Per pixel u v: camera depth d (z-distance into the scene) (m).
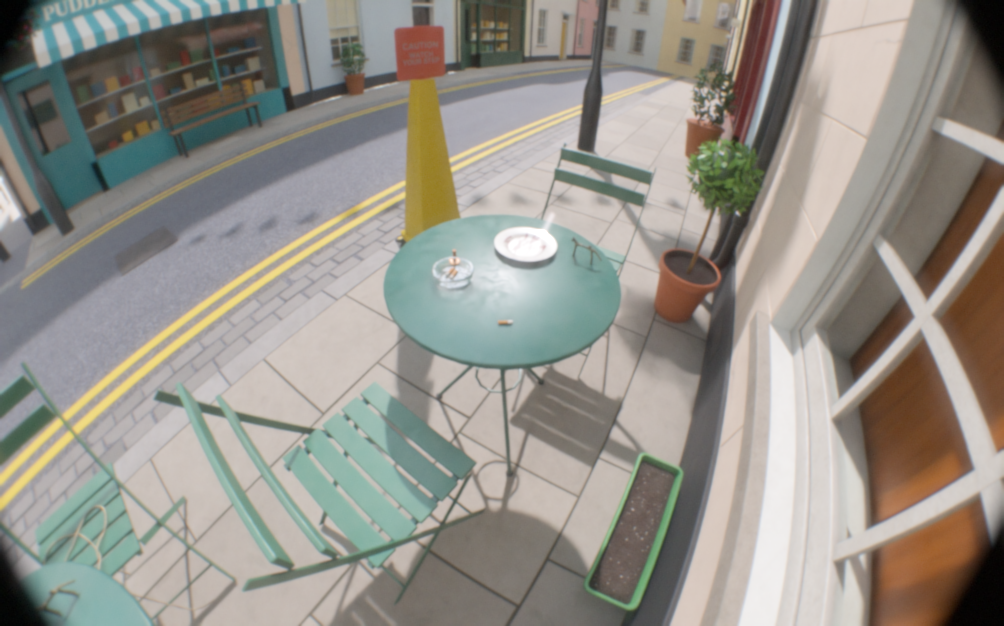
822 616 0.278
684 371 1.534
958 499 0.175
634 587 0.786
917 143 0.394
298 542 0.943
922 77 0.355
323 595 0.826
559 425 1.342
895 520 0.258
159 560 0.773
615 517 0.931
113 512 0.540
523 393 1.454
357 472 0.745
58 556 0.397
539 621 0.813
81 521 0.489
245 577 0.817
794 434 0.624
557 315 0.775
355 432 0.824
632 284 2.011
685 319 1.748
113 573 0.434
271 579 0.308
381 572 0.908
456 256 0.899
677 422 1.334
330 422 0.839
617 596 0.770
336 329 1.692
